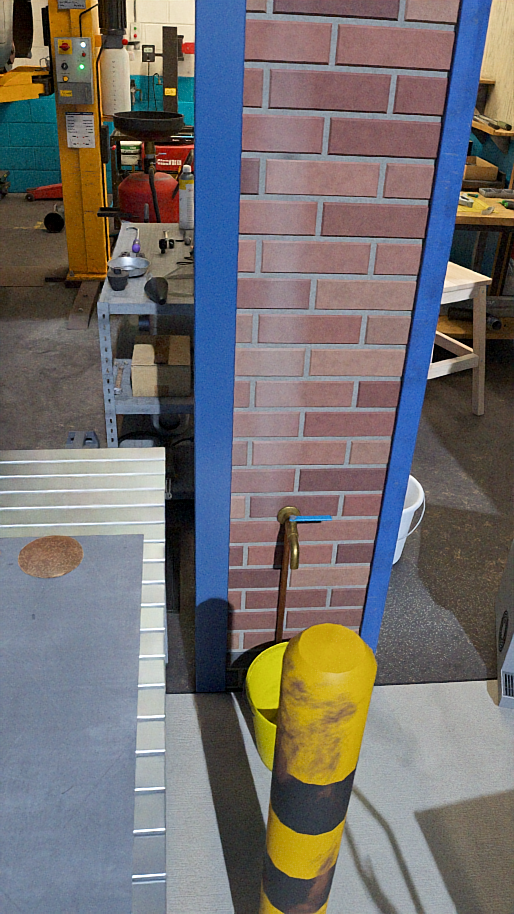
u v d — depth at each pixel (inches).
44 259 209.98
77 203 181.48
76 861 35.02
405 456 64.56
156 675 45.47
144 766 39.87
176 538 102.49
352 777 36.62
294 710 33.36
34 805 37.46
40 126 270.57
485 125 160.22
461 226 138.23
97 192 179.87
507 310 161.76
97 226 184.39
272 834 40.12
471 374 153.87
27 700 43.27
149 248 108.26
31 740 40.88
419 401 61.71
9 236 229.59
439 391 146.16
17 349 155.13
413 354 59.15
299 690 32.49
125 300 88.85
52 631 48.20
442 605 92.96
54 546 55.44
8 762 39.57
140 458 67.10
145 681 45.02
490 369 156.55
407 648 86.37
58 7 157.29
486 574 98.50
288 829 38.32
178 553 99.71
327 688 31.96
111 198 279.55
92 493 62.02
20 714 42.37
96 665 45.89
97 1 163.08
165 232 115.60
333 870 41.69
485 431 132.80
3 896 33.32
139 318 110.40
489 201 148.63
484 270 172.05
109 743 41.00
